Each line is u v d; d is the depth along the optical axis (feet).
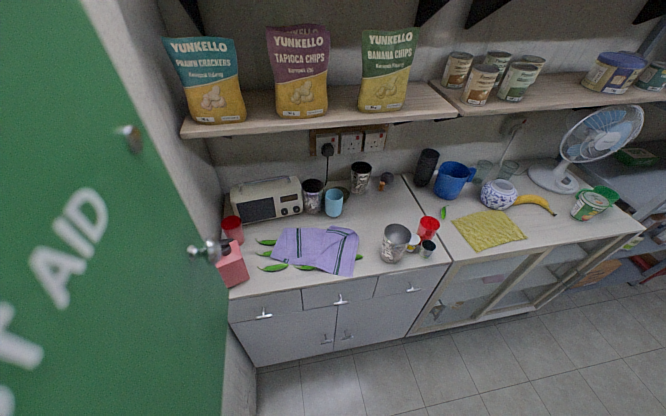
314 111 2.468
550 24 3.067
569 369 4.853
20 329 0.374
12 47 0.413
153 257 0.754
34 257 0.405
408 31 2.261
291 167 3.787
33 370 0.385
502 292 4.256
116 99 0.669
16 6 0.428
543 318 5.498
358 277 2.972
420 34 2.879
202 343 1.041
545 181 4.073
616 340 5.223
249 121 2.450
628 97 2.996
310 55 2.185
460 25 2.892
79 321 0.476
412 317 4.238
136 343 0.630
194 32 2.494
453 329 5.308
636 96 3.020
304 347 4.264
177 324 0.850
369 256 3.154
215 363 1.162
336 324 3.834
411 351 5.012
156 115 2.010
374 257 3.146
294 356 4.485
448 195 3.775
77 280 0.482
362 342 4.654
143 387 0.636
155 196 0.809
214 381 1.123
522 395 4.563
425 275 3.260
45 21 0.481
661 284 6.099
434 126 3.759
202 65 2.065
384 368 4.807
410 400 4.483
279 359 4.446
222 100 2.243
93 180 0.554
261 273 2.969
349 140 3.474
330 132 3.466
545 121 4.085
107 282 0.558
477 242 3.312
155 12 2.226
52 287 0.429
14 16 0.423
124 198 0.652
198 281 1.079
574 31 3.179
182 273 0.935
